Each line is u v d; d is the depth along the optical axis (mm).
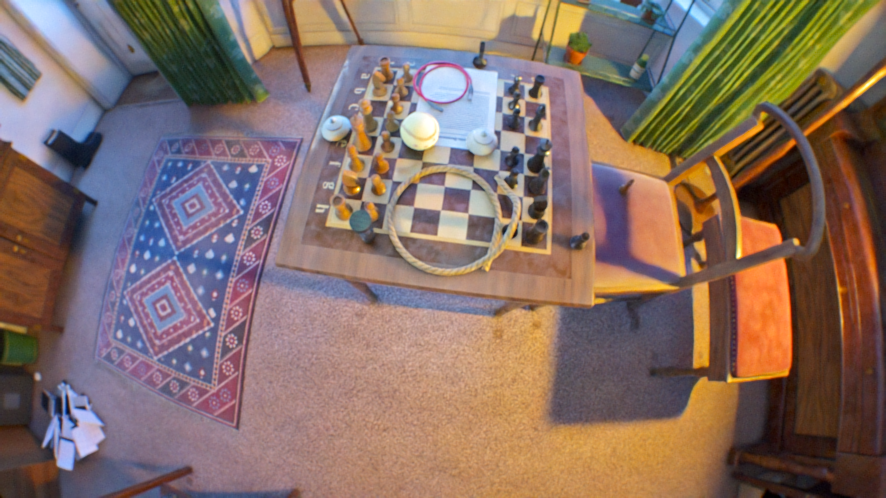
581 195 658
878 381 434
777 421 970
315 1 1440
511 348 1236
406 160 671
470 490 1048
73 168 1446
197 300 1237
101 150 1509
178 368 1131
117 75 1576
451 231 625
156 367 1120
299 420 1114
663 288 886
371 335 1238
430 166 668
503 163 675
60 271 1102
